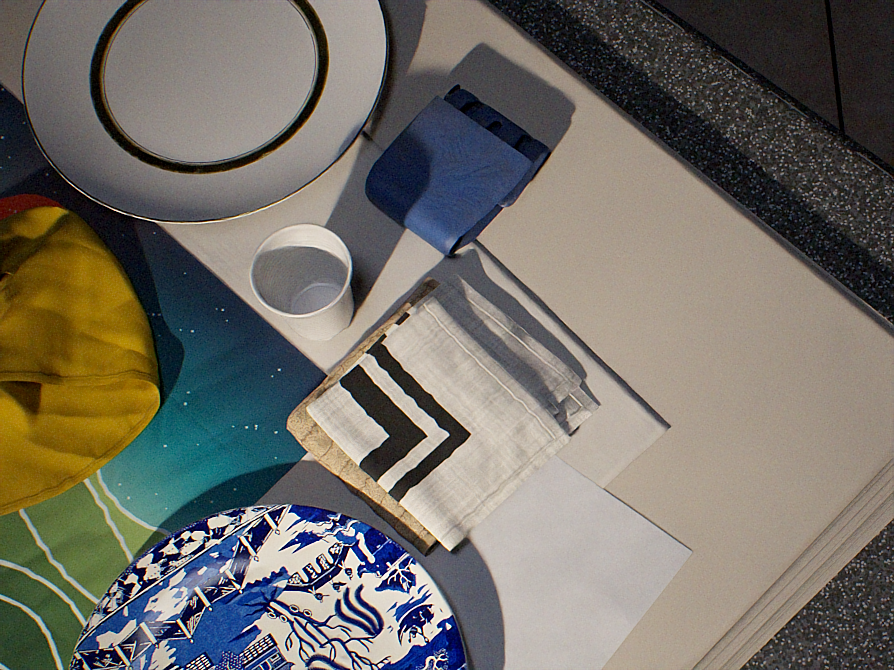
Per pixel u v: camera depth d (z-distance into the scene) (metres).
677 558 1.527
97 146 1.634
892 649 1.520
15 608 1.521
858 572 1.540
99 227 1.623
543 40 1.693
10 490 1.550
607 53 1.688
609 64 1.685
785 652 1.520
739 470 1.549
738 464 1.551
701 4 2.704
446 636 1.491
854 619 1.528
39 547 1.536
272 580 1.517
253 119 1.645
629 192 1.627
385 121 1.651
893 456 1.551
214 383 1.578
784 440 1.557
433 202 1.595
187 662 1.498
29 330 1.570
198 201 1.612
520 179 1.602
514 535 1.534
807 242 1.629
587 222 1.619
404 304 1.586
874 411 1.563
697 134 1.662
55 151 1.623
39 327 1.574
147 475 1.554
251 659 1.498
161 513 1.544
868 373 1.574
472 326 1.577
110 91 1.656
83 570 1.530
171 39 1.671
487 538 1.534
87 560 1.532
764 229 1.615
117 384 1.577
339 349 1.586
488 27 1.678
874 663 1.516
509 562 1.528
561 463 1.553
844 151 1.655
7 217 1.601
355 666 1.495
